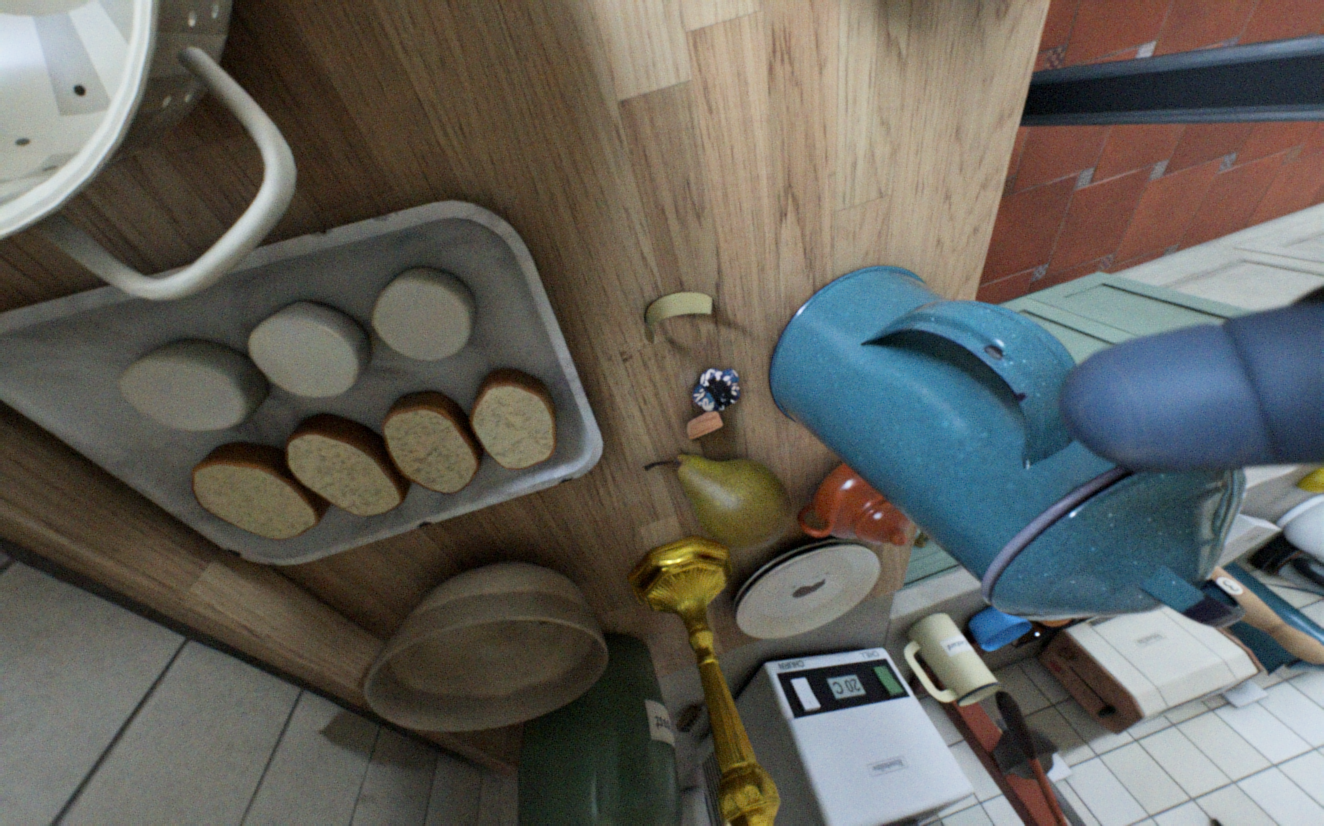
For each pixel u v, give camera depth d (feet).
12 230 0.343
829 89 0.741
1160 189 4.697
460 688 1.259
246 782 0.912
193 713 0.864
